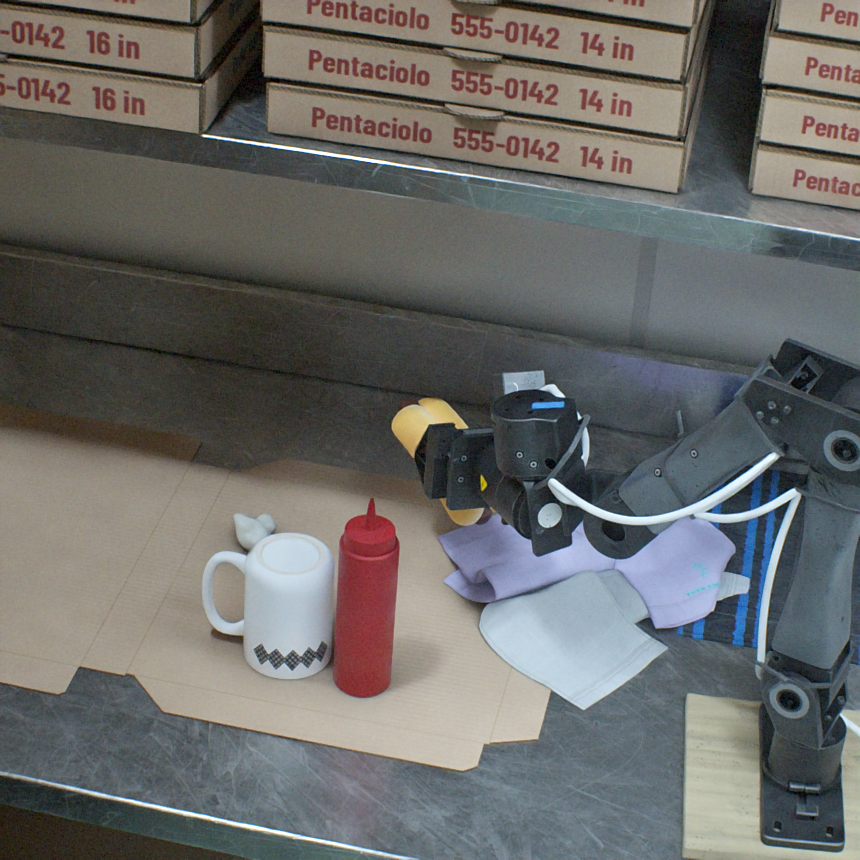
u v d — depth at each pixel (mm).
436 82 1854
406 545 2254
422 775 1968
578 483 1942
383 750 1988
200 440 2389
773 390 1747
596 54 1811
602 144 1850
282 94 1883
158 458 2354
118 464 2340
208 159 1911
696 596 2186
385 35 1841
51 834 2677
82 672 2053
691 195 1865
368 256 2464
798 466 2431
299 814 1913
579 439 1911
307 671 2063
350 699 2045
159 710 2016
